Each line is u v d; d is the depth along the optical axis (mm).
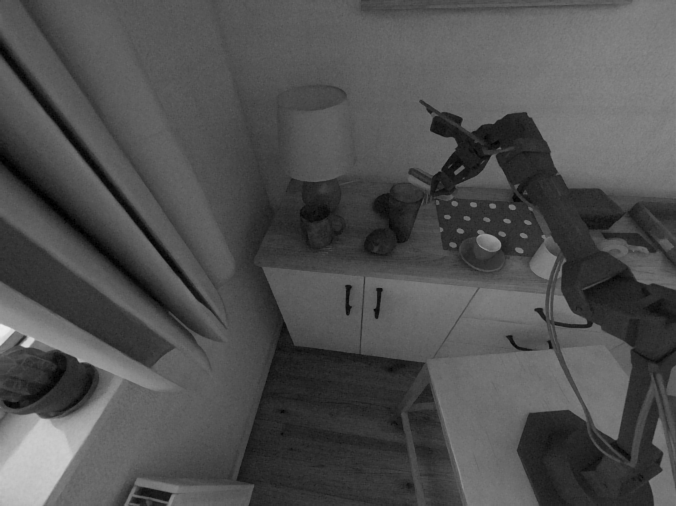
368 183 989
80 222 307
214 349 827
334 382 1249
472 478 520
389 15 653
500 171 912
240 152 889
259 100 850
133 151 354
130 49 308
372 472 1027
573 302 382
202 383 778
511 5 593
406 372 1268
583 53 654
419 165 938
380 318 925
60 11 255
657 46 626
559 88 714
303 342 1199
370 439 1097
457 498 971
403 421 1028
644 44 627
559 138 807
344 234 812
